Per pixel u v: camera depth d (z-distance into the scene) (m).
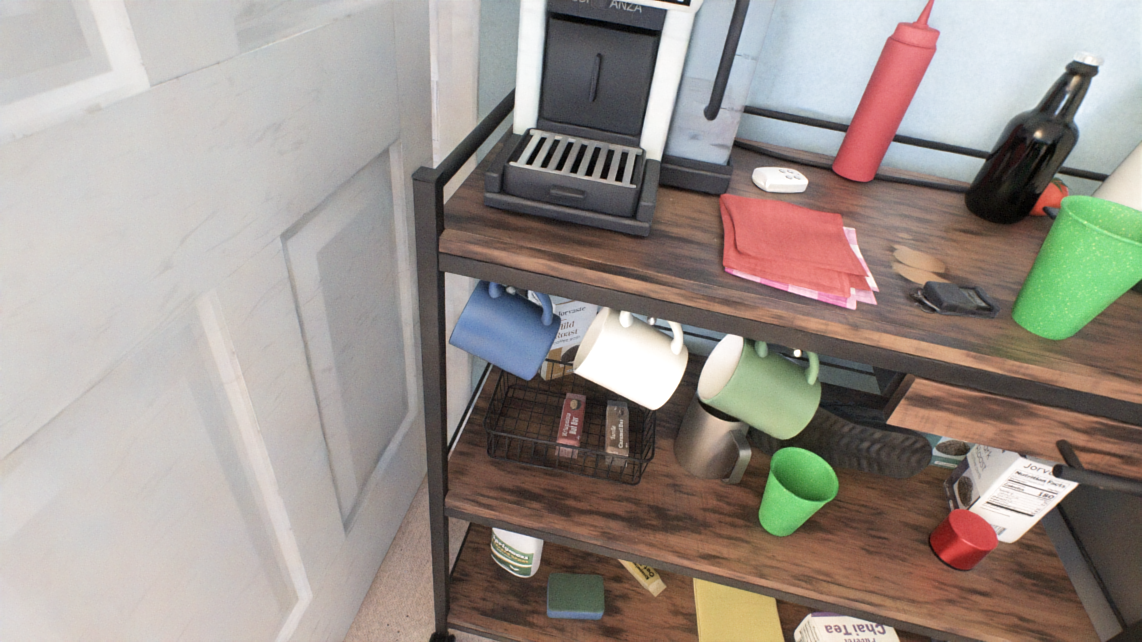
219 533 0.607
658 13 0.529
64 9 0.349
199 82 0.448
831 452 0.862
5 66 0.325
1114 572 0.762
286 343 0.646
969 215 0.703
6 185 0.329
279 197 0.576
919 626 0.725
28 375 0.366
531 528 0.760
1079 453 0.518
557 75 0.577
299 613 0.842
